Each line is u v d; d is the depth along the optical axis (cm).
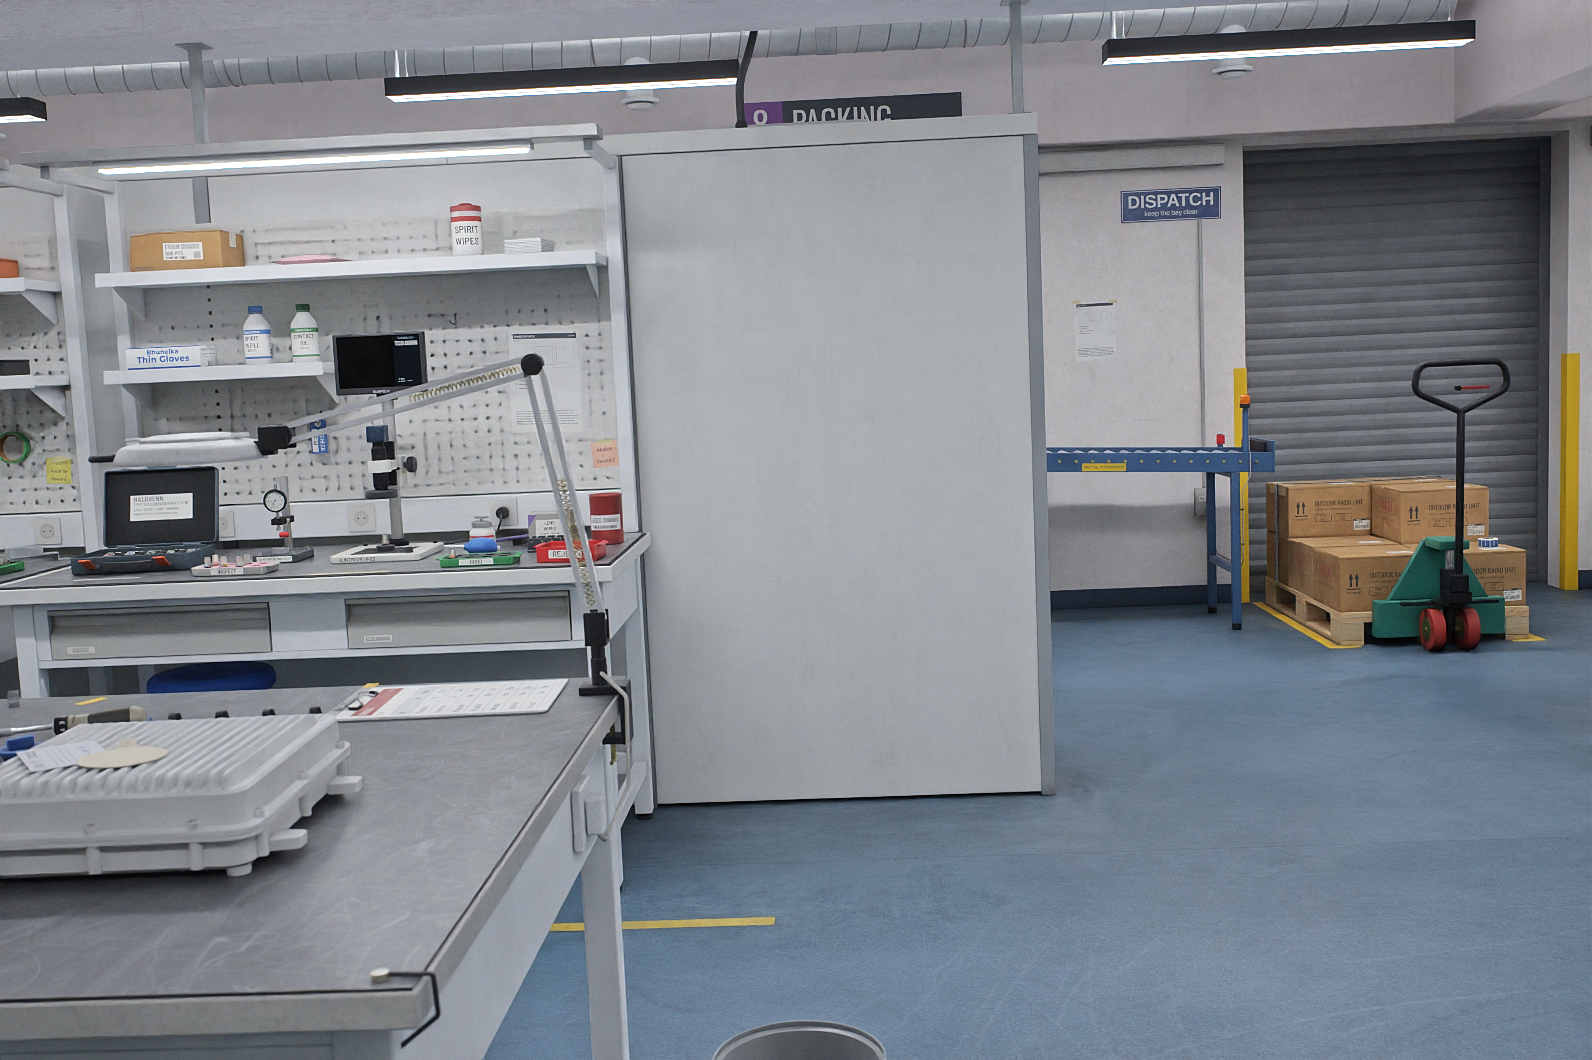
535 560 392.2
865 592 458.1
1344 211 807.7
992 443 452.0
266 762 157.0
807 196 446.3
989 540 455.1
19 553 436.2
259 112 770.6
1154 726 541.0
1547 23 648.6
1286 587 748.6
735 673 462.1
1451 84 748.5
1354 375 814.7
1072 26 716.7
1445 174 804.7
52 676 469.9
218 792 146.7
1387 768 474.8
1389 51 747.9
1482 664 618.5
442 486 459.2
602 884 232.8
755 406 453.3
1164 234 775.7
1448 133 765.5
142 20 433.5
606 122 765.0
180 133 773.1
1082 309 781.0
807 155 445.0
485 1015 153.4
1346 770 474.6
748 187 446.6
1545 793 441.7
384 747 197.4
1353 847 402.2
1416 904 359.7
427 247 447.2
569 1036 308.6
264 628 387.8
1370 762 482.4
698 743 464.8
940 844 420.1
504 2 429.4
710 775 465.8
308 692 235.3
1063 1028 302.0
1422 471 817.2
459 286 448.1
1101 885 382.1
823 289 449.0
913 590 457.5
